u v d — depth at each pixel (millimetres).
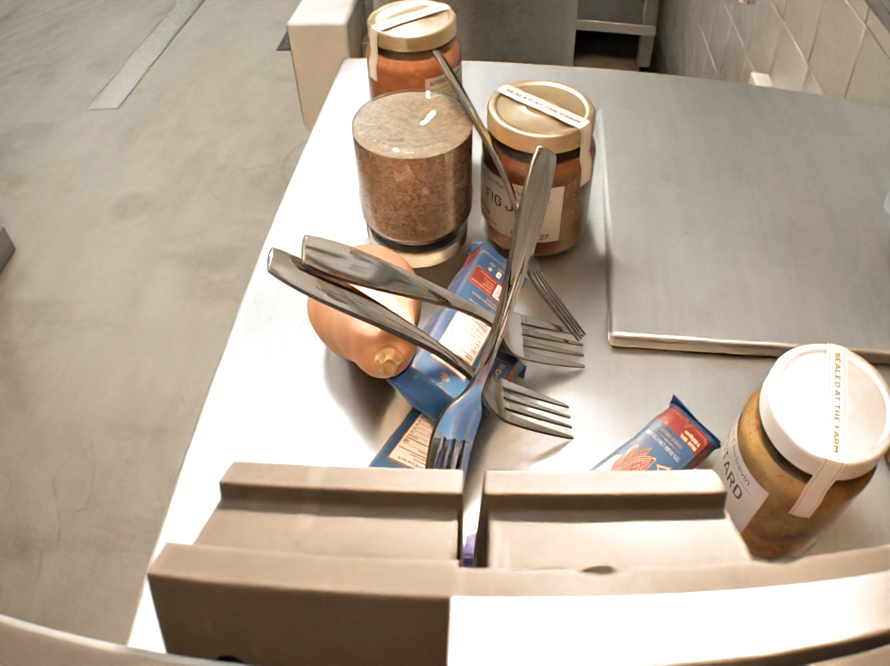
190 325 1608
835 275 459
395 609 53
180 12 2717
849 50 801
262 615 54
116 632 1138
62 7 2938
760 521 322
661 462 363
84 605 1169
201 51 2468
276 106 2185
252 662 56
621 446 372
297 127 2101
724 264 469
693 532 67
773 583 52
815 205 507
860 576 51
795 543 325
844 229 490
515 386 397
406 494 72
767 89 637
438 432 357
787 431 286
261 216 1843
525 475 75
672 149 553
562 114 435
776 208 505
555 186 446
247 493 72
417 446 374
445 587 54
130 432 1421
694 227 493
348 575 55
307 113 1359
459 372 374
